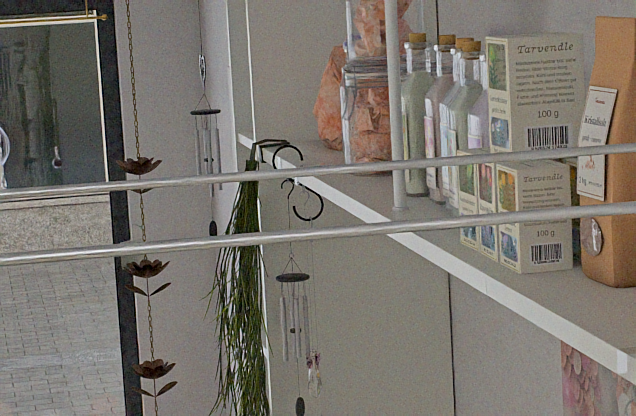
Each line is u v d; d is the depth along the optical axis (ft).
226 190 19.964
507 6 9.295
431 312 10.872
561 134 6.158
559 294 5.598
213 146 20.704
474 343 10.460
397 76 7.486
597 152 1.584
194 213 21.174
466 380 10.702
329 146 10.042
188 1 20.820
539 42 6.092
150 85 20.848
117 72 20.983
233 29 11.145
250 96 11.228
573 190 6.190
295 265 10.632
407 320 10.843
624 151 1.590
